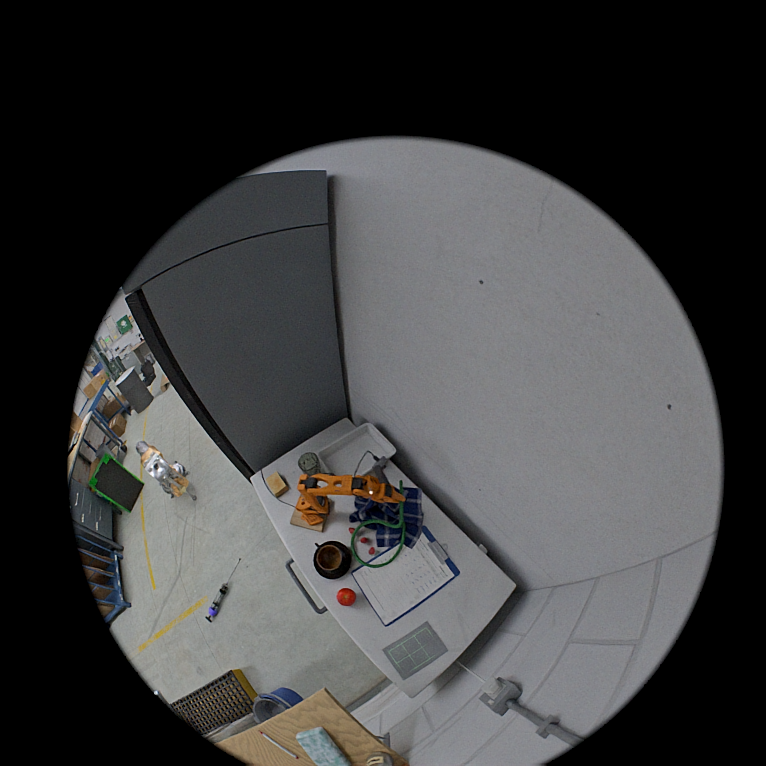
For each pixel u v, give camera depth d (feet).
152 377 9.059
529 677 1.203
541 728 0.596
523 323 1.100
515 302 1.047
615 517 1.186
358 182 0.969
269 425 2.913
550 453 1.478
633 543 1.093
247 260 1.264
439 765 0.772
